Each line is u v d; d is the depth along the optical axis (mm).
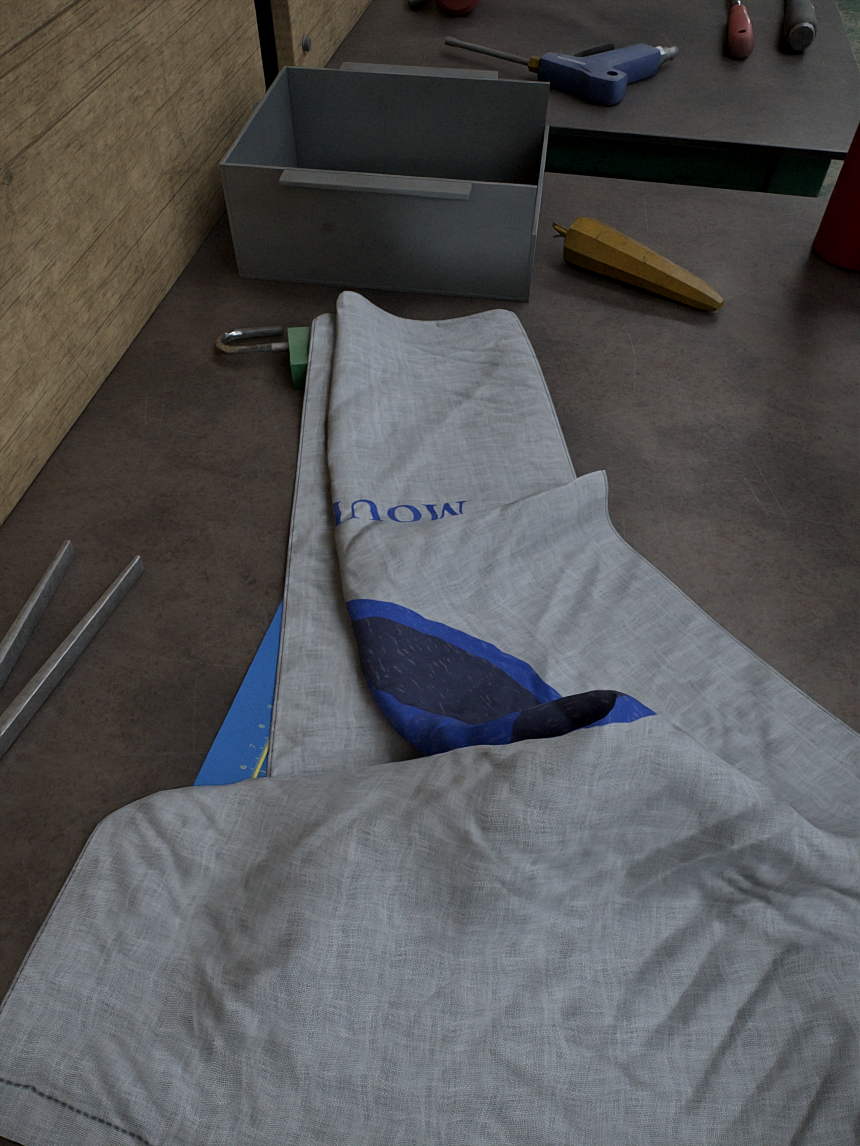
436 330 545
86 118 458
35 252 433
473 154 666
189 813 325
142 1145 267
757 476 468
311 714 364
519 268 558
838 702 375
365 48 877
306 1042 280
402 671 364
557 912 298
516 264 557
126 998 294
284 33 744
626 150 800
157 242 556
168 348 542
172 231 574
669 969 301
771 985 294
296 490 457
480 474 458
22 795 345
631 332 555
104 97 472
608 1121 271
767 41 894
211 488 460
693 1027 289
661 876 304
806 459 477
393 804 292
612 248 575
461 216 537
